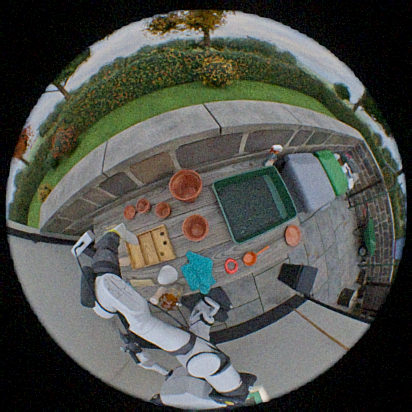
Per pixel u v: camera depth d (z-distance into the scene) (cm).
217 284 62.5
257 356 50.4
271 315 109.7
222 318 95.3
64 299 36.0
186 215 72.7
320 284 124.5
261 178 76.3
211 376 9.4
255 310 124.5
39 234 32.7
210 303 102.2
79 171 44.2
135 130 48.1
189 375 15.2
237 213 72.1
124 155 43.9
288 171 85.9
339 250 136.2
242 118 48.3
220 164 76.6
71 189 41.5
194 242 68.8
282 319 91.0
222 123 46.9
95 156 45.7
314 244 143.9
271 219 70.7
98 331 48.9
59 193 41.7
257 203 73.4
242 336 91.0
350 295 78.4
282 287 131.2
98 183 46.8
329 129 54.0
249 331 96.2
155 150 47.2
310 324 55.7
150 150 45.9
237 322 120.4
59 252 56.8
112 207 73.9
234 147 67.1
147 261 65.2
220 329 117.9
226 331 110.8
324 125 54.0
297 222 70.1
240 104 52.3
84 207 58.6
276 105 54.5
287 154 85.0
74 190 41.1
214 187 67.1
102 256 21.9
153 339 13.8
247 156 76.3
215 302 109.4
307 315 71.6
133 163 48.2
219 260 66.0
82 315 45.4
